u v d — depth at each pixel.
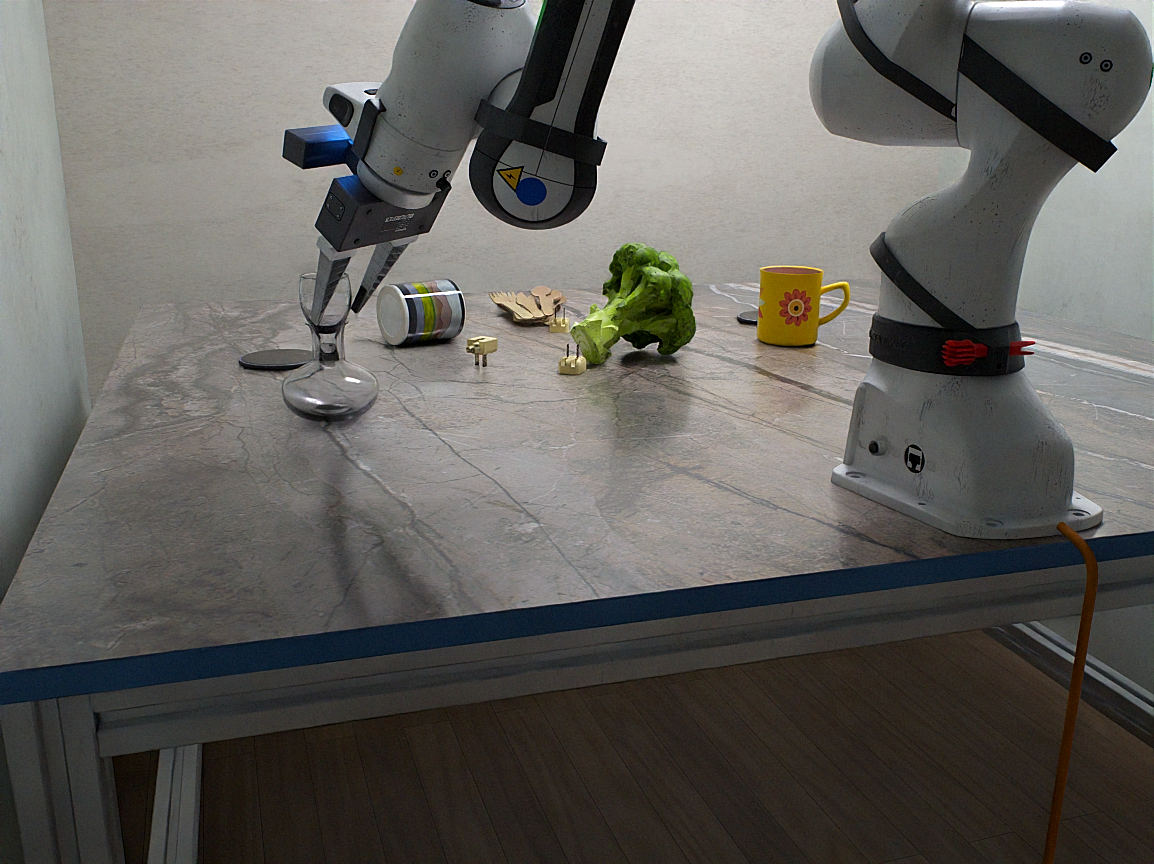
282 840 1.592
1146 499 0.895
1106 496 0.901
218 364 1.339
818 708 1.967
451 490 0.897
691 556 0.767
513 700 1.982
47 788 0.637
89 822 0.647
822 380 1.293
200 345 1.448
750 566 0.751
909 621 0.792
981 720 1.934
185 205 1.892
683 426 1.092
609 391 1.229
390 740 1.851
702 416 1.130
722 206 2.218
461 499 0.876
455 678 0.699
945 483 0.843
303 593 0.701
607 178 2.124
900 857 1.571
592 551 0.774
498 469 0.952
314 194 1.956
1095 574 0.767
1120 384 1.291
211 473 0.933
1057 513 0.833
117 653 0.620
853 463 0.938
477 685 0.700
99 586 0.708
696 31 2.101
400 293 1.423
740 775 1.763
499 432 1.064
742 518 0.842
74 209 1.837
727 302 1.839
